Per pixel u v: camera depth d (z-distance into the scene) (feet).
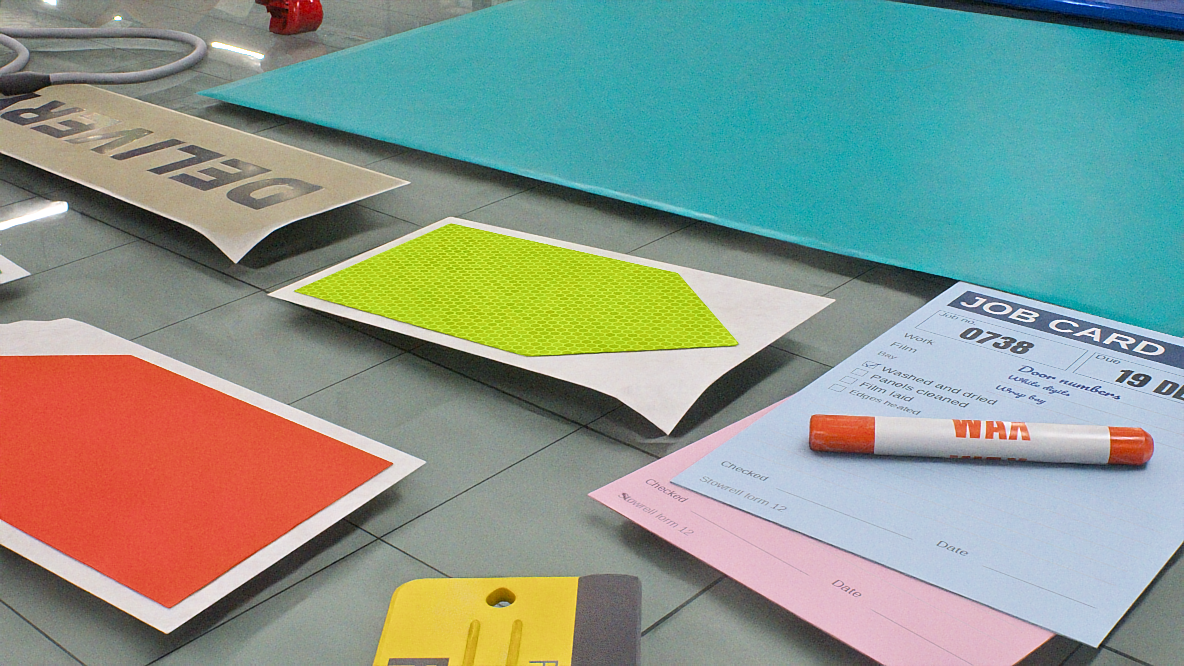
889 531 1.546
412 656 1.354
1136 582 1.455
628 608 1.403
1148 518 1.557
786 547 1.529
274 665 1.433
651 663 1.422
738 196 2.472
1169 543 1.515
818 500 1.603
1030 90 2.985
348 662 1.434
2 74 3.072
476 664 1.340
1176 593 1.504
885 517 1.570
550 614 1.403
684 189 2.509
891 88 3.020
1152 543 1.515
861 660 1.419
